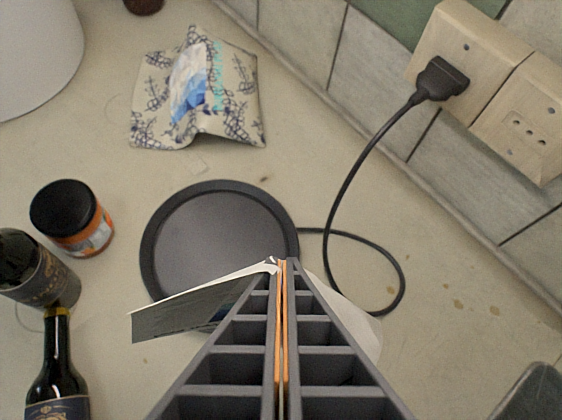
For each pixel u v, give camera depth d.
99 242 0.468
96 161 0.544
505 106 0.358
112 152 0.551
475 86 0.369
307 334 0.117
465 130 0.447
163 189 0.532
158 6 0.659
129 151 0.554
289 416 0.082
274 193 0.540
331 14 0.501
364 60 0.504
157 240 0.485
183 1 0.685
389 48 0.462
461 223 0.531
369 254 0.511
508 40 0.343
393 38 0.451
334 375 0.104
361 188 0.551
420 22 0.411
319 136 0.583
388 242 0.520
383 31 0.456
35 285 0.377
